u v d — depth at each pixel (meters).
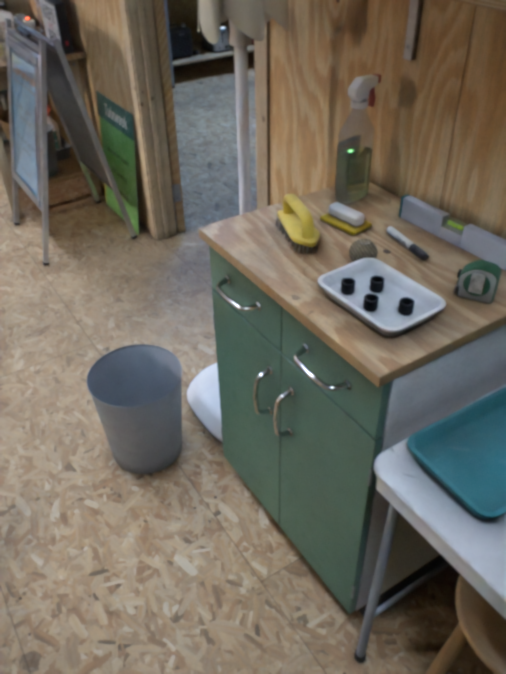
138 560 1.724
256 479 1.730
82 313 2.647
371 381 1.035
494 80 1.207
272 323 1.314
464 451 1.063
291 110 1.799
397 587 1.596
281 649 1.525
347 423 1.192
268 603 1.618
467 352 1.140
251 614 1.596
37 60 2.527
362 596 1.486
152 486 1.922
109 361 1.942
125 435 1.833
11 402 2.229
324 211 1.470
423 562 1.592
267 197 2.065
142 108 2.728
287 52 1.722
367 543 1.342
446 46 1.273
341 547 1.411
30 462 2.008
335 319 1.136
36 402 2.226
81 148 3.131
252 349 1.447
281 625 1.572
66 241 3.136
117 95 2.914
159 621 1.587
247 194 1.699
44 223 2.839
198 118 4.511
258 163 2.036
